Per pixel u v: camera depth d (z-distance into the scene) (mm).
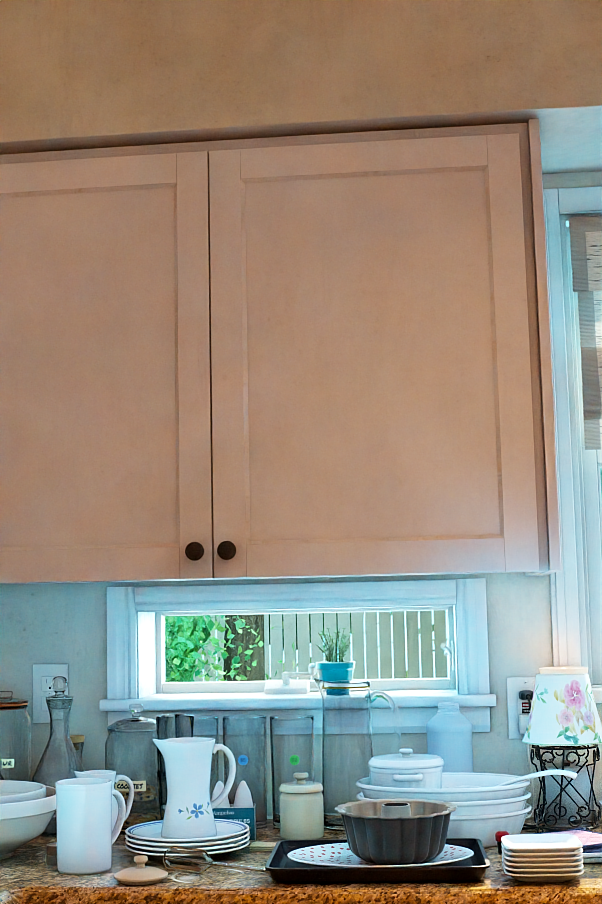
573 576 2435
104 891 1837
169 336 2266
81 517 2242
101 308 2286
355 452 2204
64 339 2286
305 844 2063
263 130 2293
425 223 2242
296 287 2252
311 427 2218
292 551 2188
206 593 2505
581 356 2460
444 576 2476
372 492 2193
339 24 2276
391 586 2467
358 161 2262
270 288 2257
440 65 2246
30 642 2547
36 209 2323
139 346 2270
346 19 2276
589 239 2476
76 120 2307
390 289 2233
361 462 2201
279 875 1841
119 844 2197
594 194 2523
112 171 2310
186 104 2288
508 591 2459
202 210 2282
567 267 2525
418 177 2253
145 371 2263
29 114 2319
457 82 2239
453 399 2197
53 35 2334
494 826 2089
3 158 2356
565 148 2409
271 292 2256
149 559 2213
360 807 2010
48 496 2253
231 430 2226
